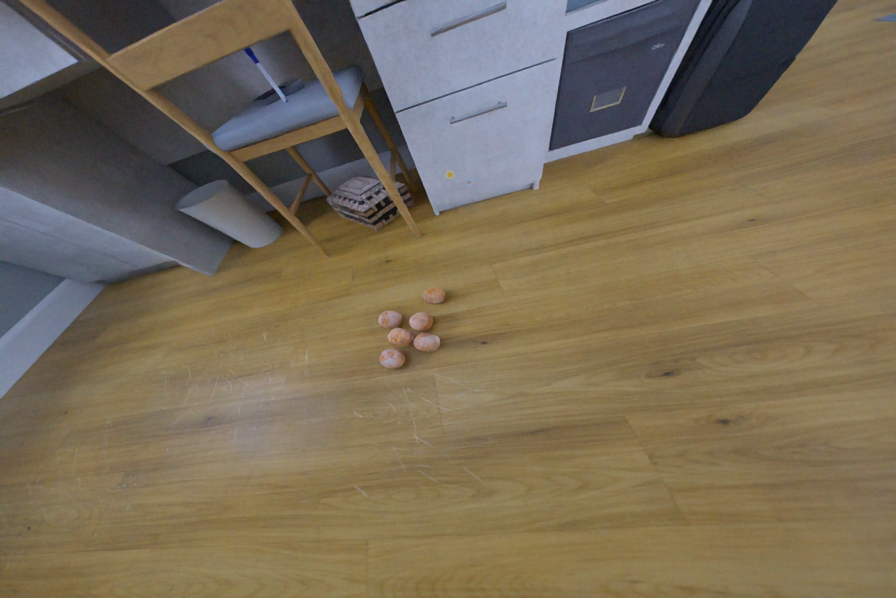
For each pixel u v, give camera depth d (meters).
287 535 0.451
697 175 0.715
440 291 0.633
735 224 0.593
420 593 0.367
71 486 0.627
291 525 0.459
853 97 0.742
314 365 0.659
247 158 0.601
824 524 0.315
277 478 0.514
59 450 0.708
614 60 0.655
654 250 0.607
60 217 0.864
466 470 0.441
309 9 0.684
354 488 0.468
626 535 0.350
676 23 0.599
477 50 0.494
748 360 0.433
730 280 0.520
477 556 0.375
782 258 0.520
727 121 0.793
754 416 0.389
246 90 0.829
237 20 0.372
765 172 0.661
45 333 1.071
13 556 0.557
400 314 0.648
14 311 1.023
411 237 0.882
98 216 0.783
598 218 0.713
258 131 0.541
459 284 0.698
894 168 0.575
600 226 0.694
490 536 0.384
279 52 0.755
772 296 0.482
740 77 0.677
